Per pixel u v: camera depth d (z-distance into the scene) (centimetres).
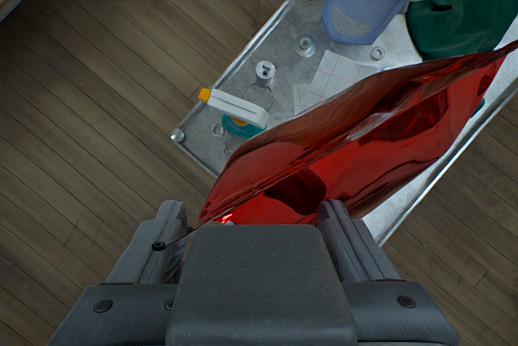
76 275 146.7
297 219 18.8
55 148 148.1
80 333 8.2
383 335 8.3
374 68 67.6
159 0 149.7
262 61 64.9
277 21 69.5
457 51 64.9
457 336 8.3
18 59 149.1
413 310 9.0
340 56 69.2
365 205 21.6
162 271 12.4
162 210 16.4
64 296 146.5
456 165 148.0
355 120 17.7
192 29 149.4
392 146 18.4
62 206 147.4
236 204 13.0
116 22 149.5
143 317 8.7
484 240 147.4
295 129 20.0
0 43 149.2
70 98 148.7
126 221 147.3
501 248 147.1
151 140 148.2
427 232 147.2
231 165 19.4
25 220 147.3
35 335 146.2
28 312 146.4
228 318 5.7
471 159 148.0
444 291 146.6
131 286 9.8
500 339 146.2
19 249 147.0
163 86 148.8
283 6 67.5
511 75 69.3
